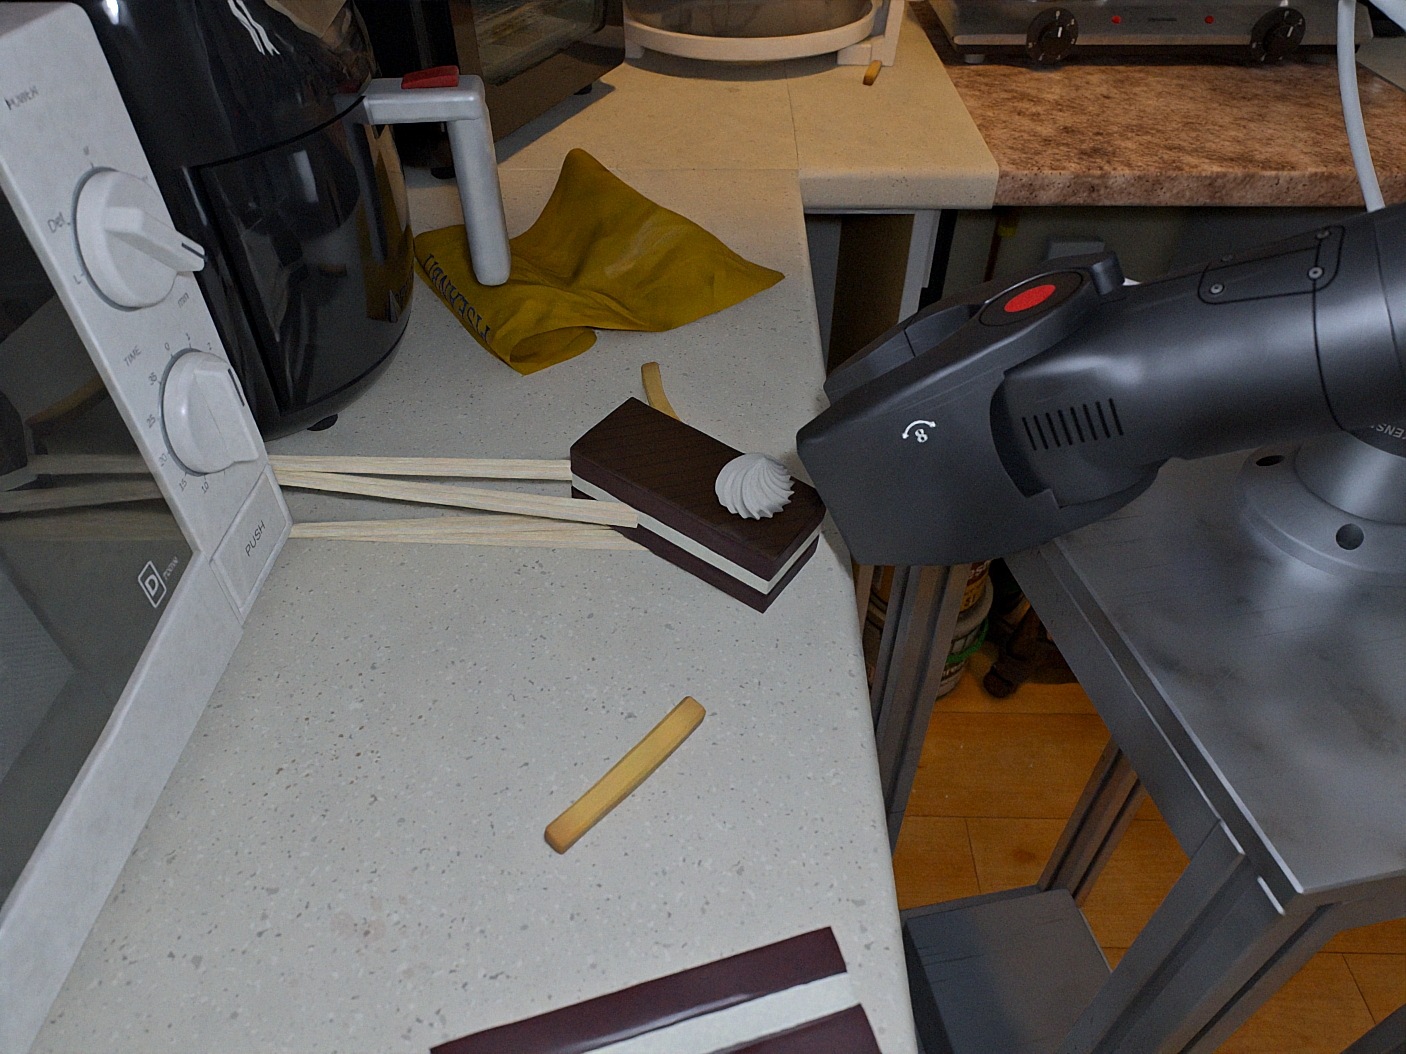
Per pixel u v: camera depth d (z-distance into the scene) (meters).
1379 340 0.263
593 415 0.566
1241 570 0.448
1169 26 1.042
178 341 0.370
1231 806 0.360
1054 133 0.917
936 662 0.733
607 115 0.958
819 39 1.013
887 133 0.915
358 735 0.395
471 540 0.478
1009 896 1.139
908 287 0.966
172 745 0.365
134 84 0.388
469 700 0.408
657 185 0.824
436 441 0.548
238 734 0.396
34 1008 0.293
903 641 0.710
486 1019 0.311
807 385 0.589
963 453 0.336
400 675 0.419
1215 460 0.511
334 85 0.457
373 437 0.551
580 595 0.455
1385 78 1.030
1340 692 0.394
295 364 0.495
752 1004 0.263
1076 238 1.521
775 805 0.369
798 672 0.418
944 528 0.353
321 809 0.369
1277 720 0.383
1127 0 1.067
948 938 0.990
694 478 0.447
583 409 0.571
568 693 0.411
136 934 0.333
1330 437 0.442
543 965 0.324
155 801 0.355
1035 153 0.879
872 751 0.391
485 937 0.331
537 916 0.336
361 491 0.458
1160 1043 0.432
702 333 0.636
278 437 0.534
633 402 0.483
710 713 0.402
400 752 0.388
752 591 0.438
